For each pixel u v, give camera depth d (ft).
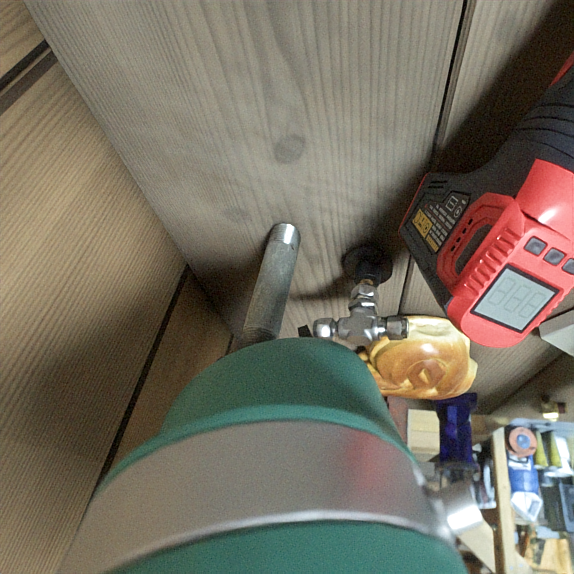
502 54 0.453
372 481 0.180
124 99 0.547
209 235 0.813
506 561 9.899
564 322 0.940
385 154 0.595
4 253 0.478
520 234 0.353
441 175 0.539
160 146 0.616
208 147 0.610
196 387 0.321
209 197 0.711
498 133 0.545
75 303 0.602
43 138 0.519
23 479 0.533
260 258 0.873
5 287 0.483
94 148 0.613
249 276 0.945
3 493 0.504
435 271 0.472
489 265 0.385
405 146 0.578
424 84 0.493
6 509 0.510
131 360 0.762
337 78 0.496
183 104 0.547
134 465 0.187
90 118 0.599
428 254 0.505
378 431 0.228
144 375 0.823
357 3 0.420
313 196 0.688
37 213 0.520
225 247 0.846
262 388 0.282
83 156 0.592
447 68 0.478
